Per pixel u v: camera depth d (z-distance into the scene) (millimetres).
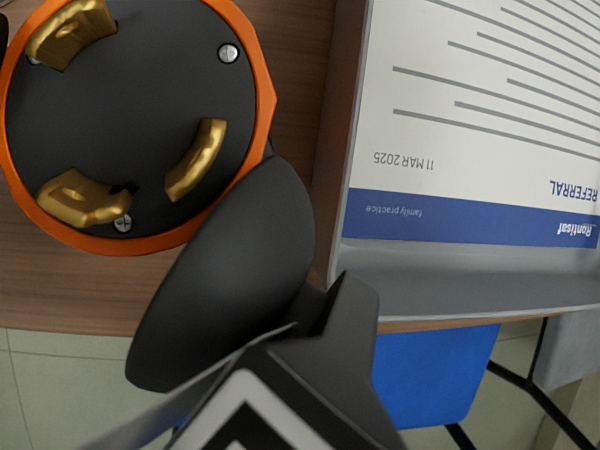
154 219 75
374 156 153
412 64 150
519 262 186
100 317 145
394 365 554
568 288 173
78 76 66
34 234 133
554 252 193
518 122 167
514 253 185
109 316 146
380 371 550
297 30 142
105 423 937
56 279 138
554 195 181
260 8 137
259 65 74
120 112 69
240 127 75
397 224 161
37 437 896
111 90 68
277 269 54
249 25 72
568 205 185
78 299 142
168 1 67
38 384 873
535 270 186
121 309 146
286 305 59
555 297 160
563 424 620
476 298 149
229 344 52
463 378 596
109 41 66
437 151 159
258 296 52
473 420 1259
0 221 128
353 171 152
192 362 51
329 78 138
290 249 56
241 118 75
